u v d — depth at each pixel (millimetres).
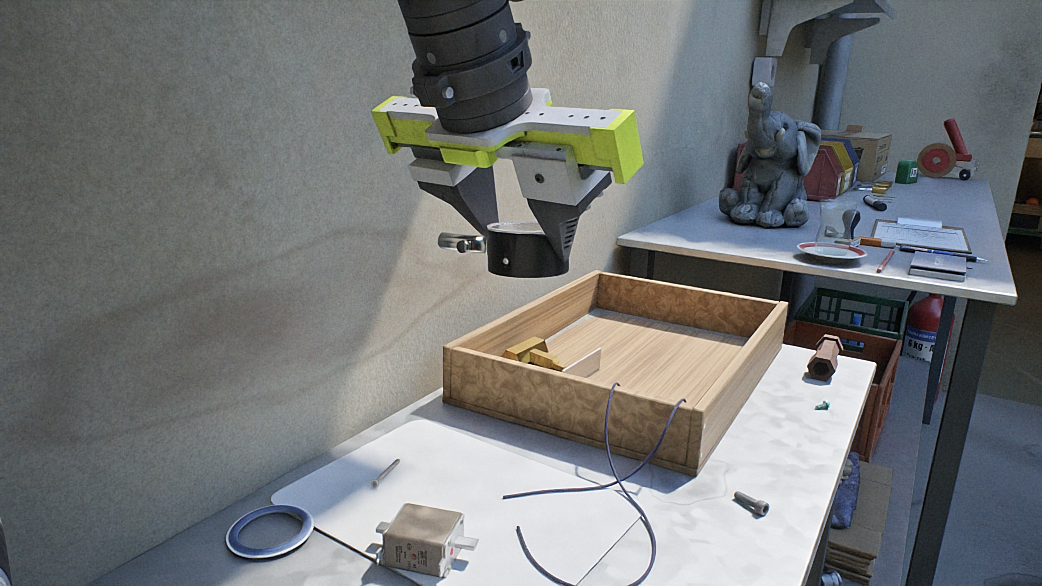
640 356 968
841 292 2504
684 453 689
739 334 1054
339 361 718
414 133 460
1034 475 2200
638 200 1341
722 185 1822
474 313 918
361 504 623
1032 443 2403
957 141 2271
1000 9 2427
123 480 538
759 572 557
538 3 922
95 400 508
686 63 1437
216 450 607
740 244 1240
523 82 399
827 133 2267
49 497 492
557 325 1042
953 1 2488
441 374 878
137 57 492
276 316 638
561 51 994
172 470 573
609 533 595
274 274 627
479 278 914
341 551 565
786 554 580
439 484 658
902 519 1564
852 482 1487
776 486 678
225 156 565
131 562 545
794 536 604
